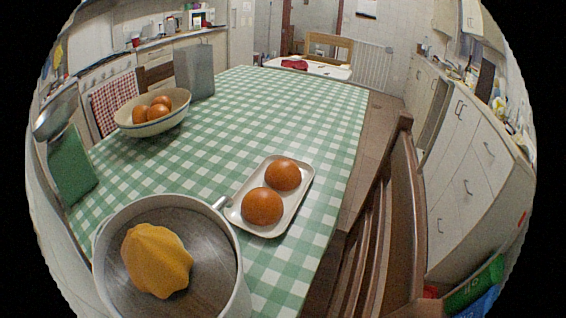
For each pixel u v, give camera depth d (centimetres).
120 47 155.5
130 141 51.2
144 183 39.6
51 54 58.4
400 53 273.2
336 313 81.5
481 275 52.6
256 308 23.7
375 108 266.7
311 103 73.7
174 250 13.8
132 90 139.4
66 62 93.4
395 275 19.9
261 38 356.6
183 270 14.1
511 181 41.0
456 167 94.4
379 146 194.1
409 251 19.1
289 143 53.6
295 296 25.5
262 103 71.3
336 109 71.5
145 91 71.8
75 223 27.6
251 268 28.6
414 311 11.0
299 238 33.2
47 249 7.4
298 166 42.9
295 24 448.7
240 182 42.2
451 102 115.3
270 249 31.3
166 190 38.9
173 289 13.3
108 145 49.3
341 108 72.6
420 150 177.6
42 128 17.7
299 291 26.1
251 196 34.6
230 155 48.6
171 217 19.6
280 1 299.8
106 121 125.1
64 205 29.8
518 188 38.7
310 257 30.5
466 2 77.2
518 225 29.9
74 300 6.4
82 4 52.4
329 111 69.7
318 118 65.1
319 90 85.0
